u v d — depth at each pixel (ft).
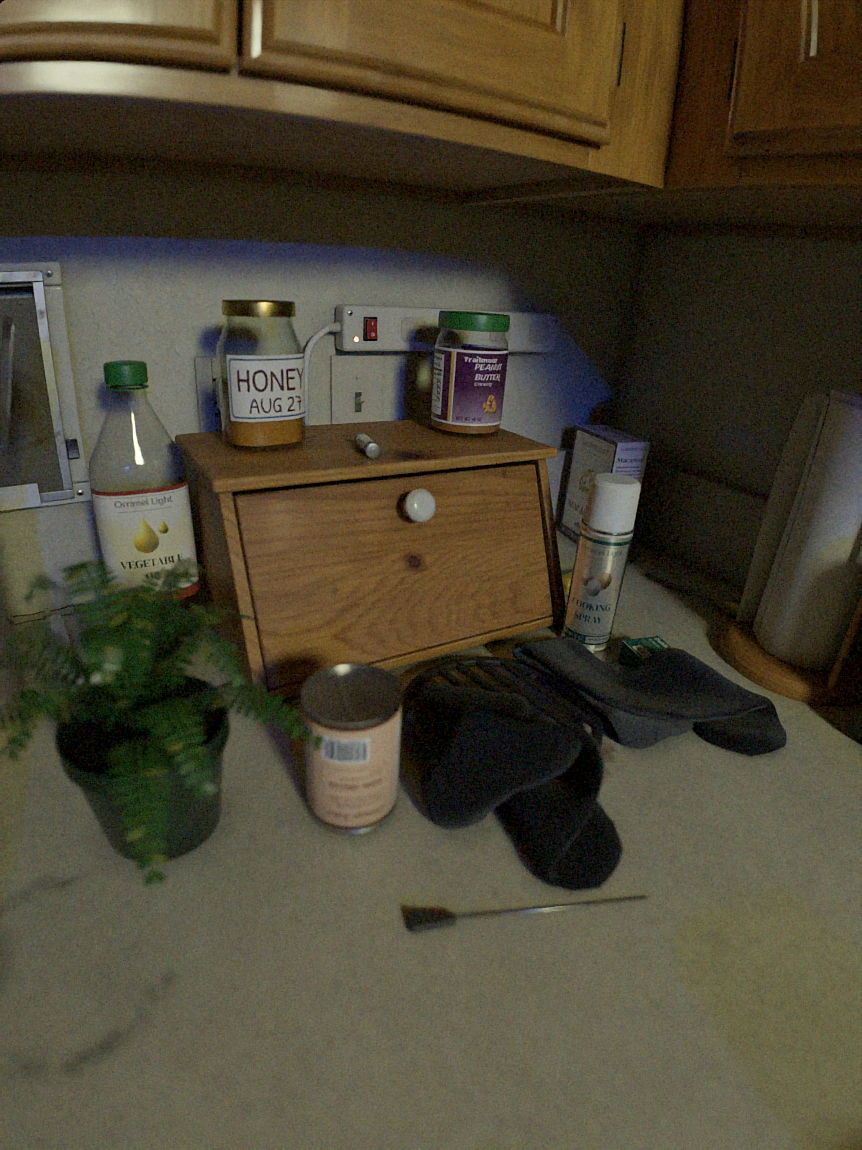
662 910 1.276
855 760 1.737
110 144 1.590
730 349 2.660
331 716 1.308
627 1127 0.888
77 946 1.108
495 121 1.360
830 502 1.860
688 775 1.664
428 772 1.489
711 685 1.888
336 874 1.322
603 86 1.382
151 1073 0.918
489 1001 1.085
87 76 0.952
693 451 2.934
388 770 1.395
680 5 1.446
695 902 1.295
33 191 1.713
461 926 1.226
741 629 2.308
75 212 1.798
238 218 2.052
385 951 1.167
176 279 2.037
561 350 2.988
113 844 1.294
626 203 2.299
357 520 1.919
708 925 1.242
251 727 1.742
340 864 1.347
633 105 1.515
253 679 1.755
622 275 2.986
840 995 1.087
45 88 0.927
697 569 2.961
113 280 1.939
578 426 3.046
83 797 1.455
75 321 1.932
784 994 1.096
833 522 1.867
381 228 2.315
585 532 2.063
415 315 2.436
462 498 2.105
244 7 0.993
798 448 2.124
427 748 1.564
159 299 2.036
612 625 2.204
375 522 1.949
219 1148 0.827
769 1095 0.922
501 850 1.408
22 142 1.477
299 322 2.312
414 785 1.579
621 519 1.993
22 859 1.271
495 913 1.258
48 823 1.371
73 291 1.892
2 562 2.057
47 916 1.157
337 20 1.056
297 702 1.857
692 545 2.965
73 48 0.890
